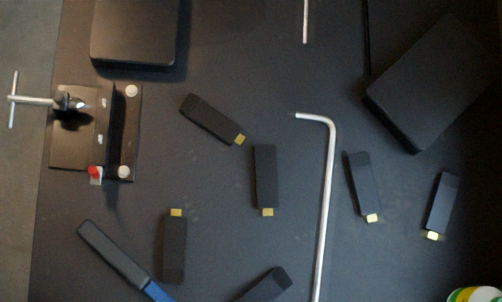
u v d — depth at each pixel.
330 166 0.988
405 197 1.002
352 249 0.976
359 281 0.968
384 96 0.986
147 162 0.968
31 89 1.898
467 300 0.901
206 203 0.966
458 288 0.983
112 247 0.915
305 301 0.953
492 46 1.071
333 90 1.022
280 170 0.988
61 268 0.923
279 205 0.977
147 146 0.972
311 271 0.963
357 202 0.984
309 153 0.998
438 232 0.983
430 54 1.009
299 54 1.028
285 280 0.944
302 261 0.965
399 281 0.975
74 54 0.987
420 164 1.015
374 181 0.988
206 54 1.011
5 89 1.889
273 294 0.938
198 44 1.012
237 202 0.971
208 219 0.961
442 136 1.028
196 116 0.976
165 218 0.942
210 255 0.951
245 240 0.961
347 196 0.992
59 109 0.920
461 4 1.080
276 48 1.025
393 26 1.056
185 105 0.978
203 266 0.947
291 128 1.003
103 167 0.921
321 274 0.958
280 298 0.950
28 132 1.872
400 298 0.970
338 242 0.976
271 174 0.972
